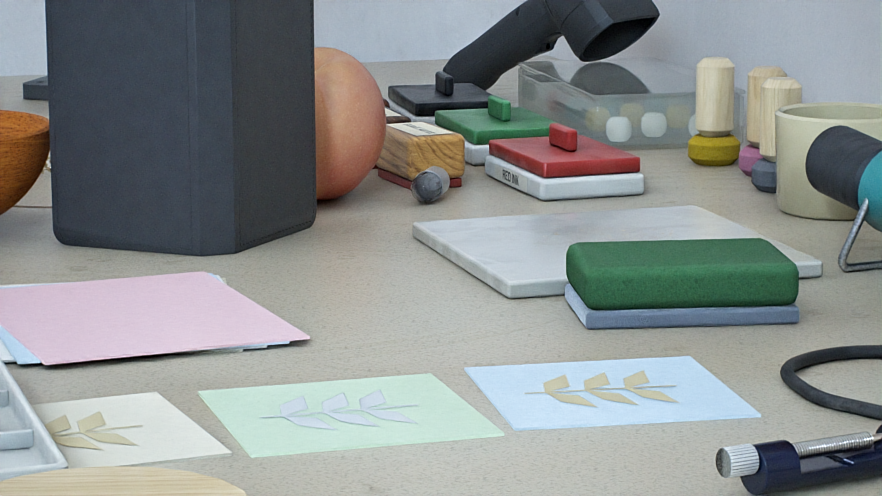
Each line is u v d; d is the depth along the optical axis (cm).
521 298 109.8
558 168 133.2
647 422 89.5
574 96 173.2
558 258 114.3
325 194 132.1
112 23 118.6
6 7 189.5
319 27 196.5
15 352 99.0
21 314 105.2
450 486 81.9
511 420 89.5
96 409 91.2
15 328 102.7
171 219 119.3
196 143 118.0
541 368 97.0
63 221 121.6
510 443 86.9
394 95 161.4
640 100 163.7
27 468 79.6
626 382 94.7
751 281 104.0
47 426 88.8
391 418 89.7
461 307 108.1
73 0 119.2
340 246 121.4
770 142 135.1
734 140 144.4
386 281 113.4
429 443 87.0
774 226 126.1
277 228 123.1
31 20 190.2
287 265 117.0
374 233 124.6
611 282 103.4
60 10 119.6
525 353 99.8
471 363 98.3
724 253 106.1
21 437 85.0
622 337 102.5
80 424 89.1
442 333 103.3
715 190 136.4
